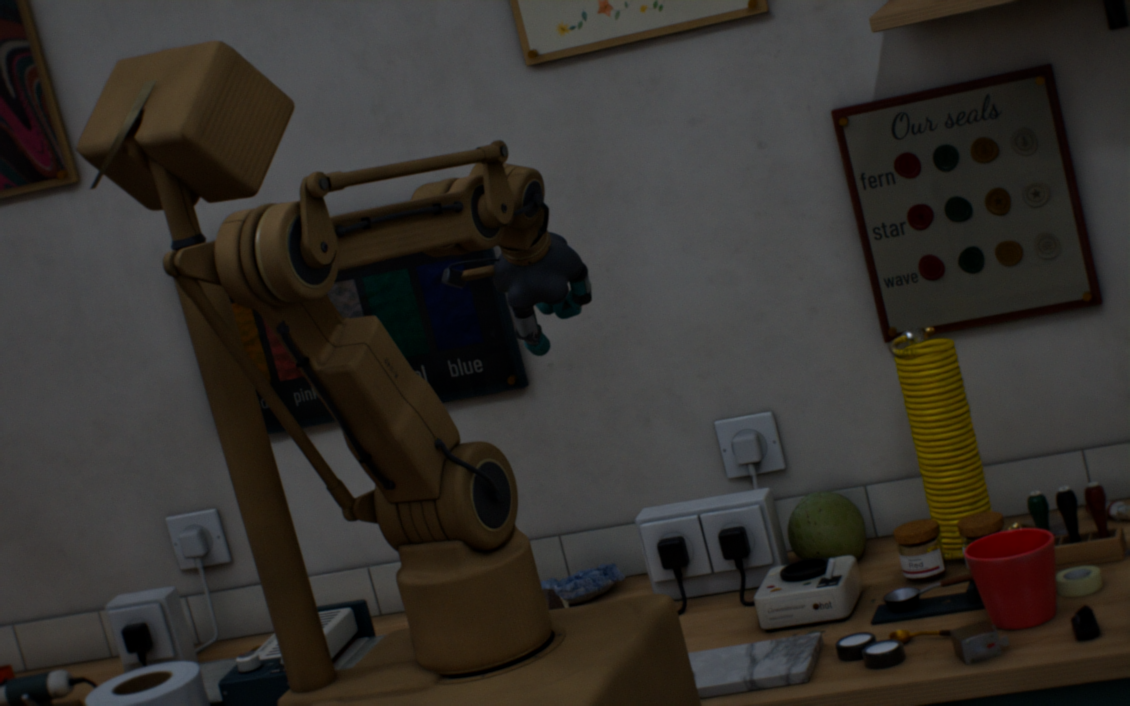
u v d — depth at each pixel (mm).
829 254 3515
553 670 2737
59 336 3863
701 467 3643
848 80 3448
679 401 3627
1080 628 3015
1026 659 2995
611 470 3680
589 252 3606
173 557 3906
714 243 3555
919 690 3017
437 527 2759
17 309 3870
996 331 3481
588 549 3712
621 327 3622
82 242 3813
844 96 3455
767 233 3531
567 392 3668
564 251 3057
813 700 3056
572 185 3588
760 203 3523
